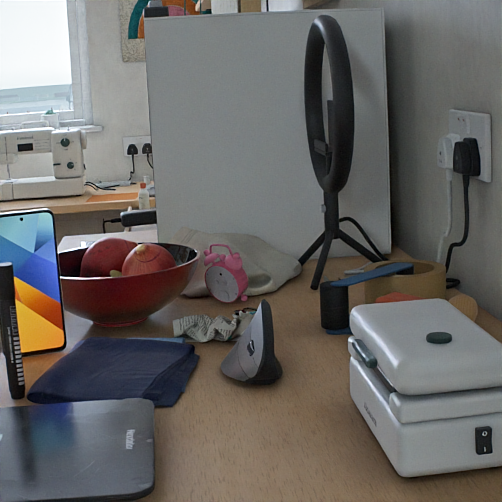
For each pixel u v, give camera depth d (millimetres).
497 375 651
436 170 1344
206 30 1376
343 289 1048
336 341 1023
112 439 726
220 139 1412
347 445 739
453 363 647
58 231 4076
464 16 1161
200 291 1250
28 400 880
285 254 1345
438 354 654
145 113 4015
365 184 1450
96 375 895
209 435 776
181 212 1428
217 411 831
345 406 825
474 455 660
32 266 1006
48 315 1023
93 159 4030
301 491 661
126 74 3972
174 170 1414
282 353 991
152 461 680
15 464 683
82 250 1236
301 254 1462
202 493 666
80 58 4048
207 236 1299
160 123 1397
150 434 733
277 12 1382
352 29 1399
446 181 1300
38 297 1015
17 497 626
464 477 665
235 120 1408
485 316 1086
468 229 1161
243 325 1027
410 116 1461
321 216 1453
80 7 4002
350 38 1402
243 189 1431
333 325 1053
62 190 3642
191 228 1434
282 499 650
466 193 1153
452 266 1302
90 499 624
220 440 764
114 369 911
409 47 1431
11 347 871
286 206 1444
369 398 742
